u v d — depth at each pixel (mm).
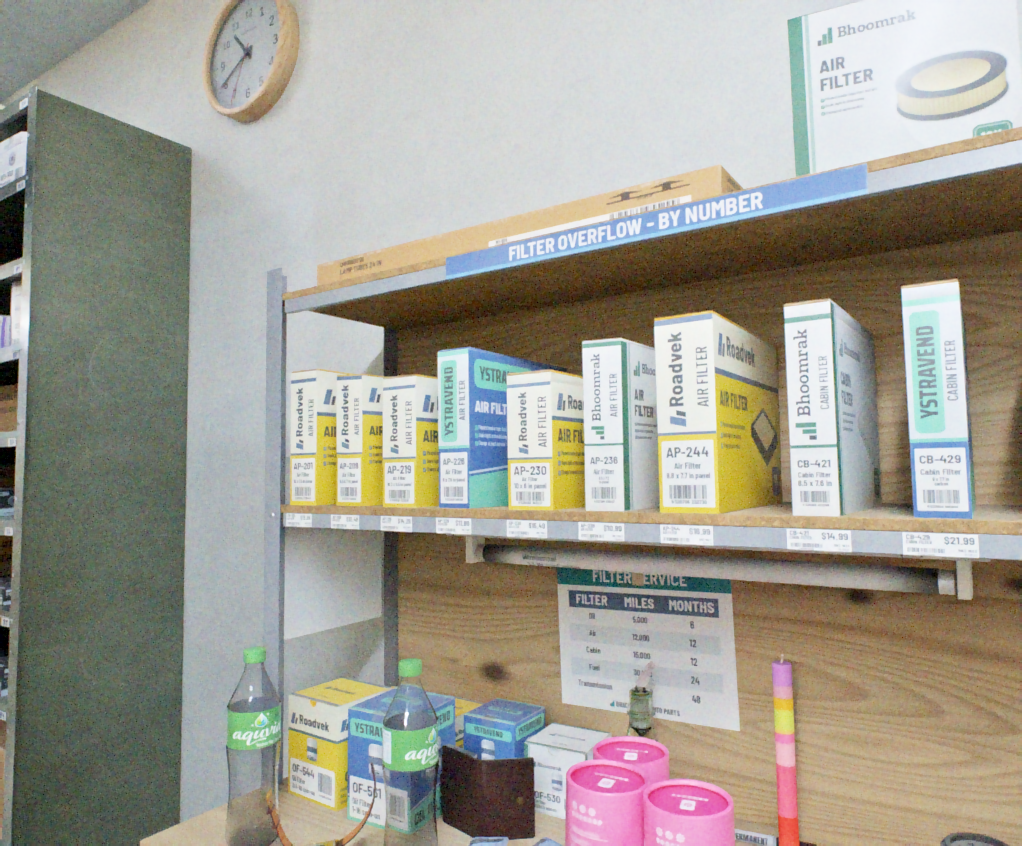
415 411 975
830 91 772
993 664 838
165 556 1708
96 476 1589
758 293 1009
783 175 1005
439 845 930
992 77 708
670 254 919
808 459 696
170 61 1902
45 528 1500
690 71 1089
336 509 1044
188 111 1843
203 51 1819
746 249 902
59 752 1500
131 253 1678
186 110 1848
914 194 727
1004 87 703
